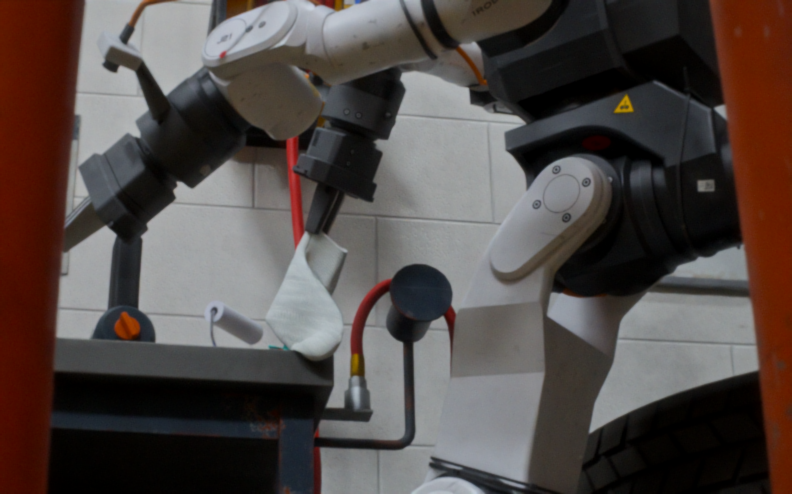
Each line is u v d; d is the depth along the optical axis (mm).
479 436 1547
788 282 462
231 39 1498
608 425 1745
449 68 2053
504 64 1639
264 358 1845
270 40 1463
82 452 2042
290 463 1824
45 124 439
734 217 1498
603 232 1533
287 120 1542
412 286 1987
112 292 1949
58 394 1817
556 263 1540
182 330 2534
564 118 1614
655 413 1687
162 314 2540
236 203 2652
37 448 404
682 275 2720
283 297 1910
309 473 1823
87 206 1543
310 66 1474
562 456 1556
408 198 2712
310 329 1883
